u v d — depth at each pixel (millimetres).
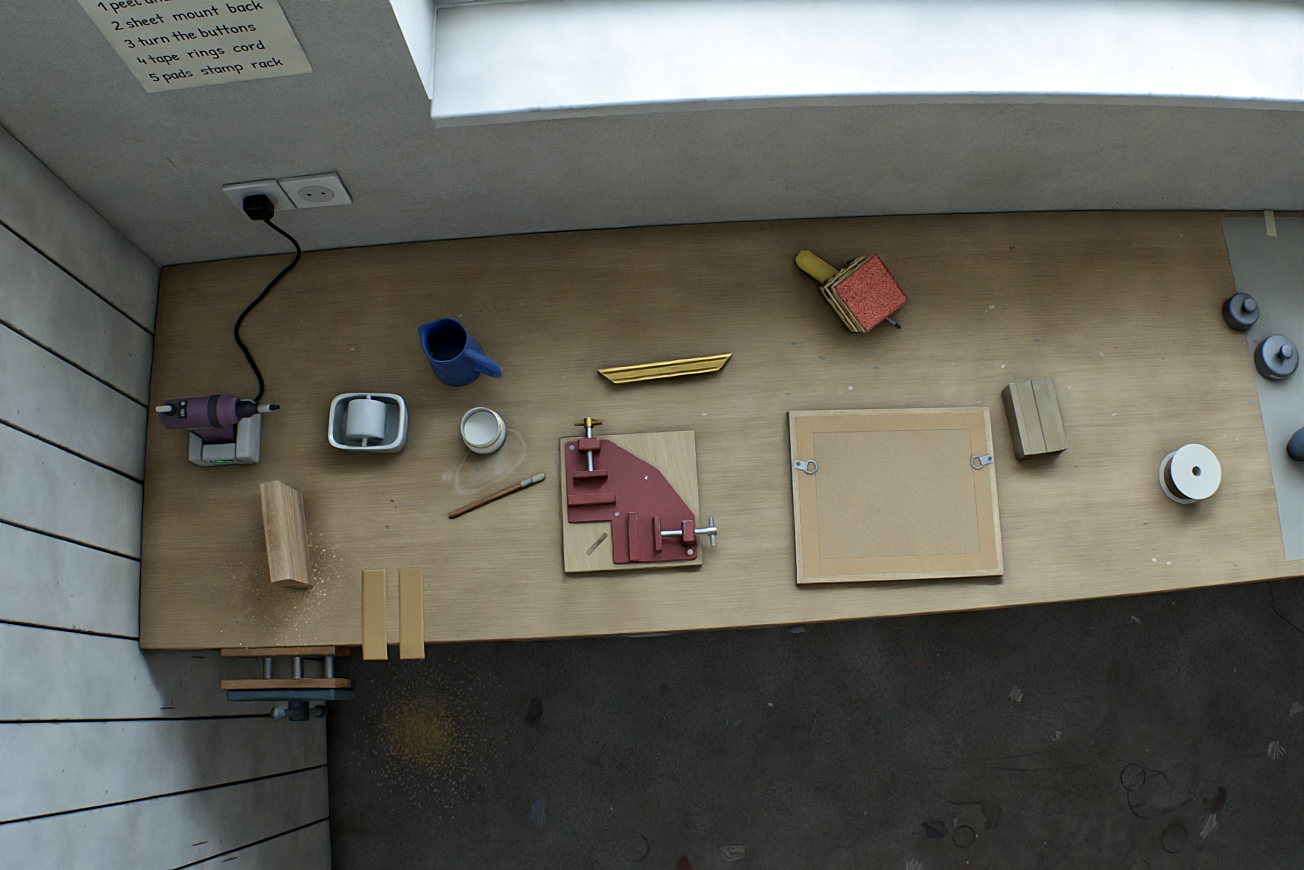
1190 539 1489
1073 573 1477
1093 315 1574
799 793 2256
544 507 1499
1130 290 1584
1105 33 1242
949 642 2337
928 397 1540
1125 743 2279
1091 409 1537
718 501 1502
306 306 1572
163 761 1483
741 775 2266
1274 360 1527
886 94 1217
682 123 1315
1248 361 1558
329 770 2260
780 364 1551
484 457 1516
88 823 1239
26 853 1086
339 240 1574
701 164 1426
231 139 1249
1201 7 1257
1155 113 1318
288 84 1147
